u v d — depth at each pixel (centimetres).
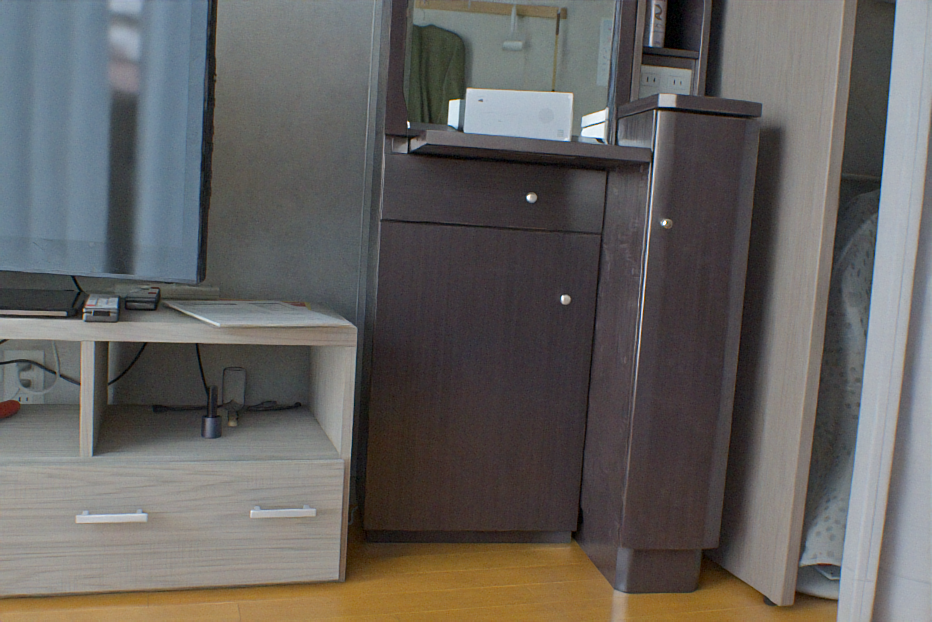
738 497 161.4
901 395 137.6
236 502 142.3
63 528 135.0
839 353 151.7
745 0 163.4
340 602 143.1
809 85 146.3
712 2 173.6
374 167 177.8
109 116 132.0
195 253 133.5
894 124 134.4
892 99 134.9
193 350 178.1
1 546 132.6
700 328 147.4
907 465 136.9
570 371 168.3
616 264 158.4
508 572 159.9
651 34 168.7
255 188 177.9
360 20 180.0
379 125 170.4
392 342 162.2
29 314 131.6
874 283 137.9
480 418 166.5
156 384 176.8
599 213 165.7
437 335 163.4
